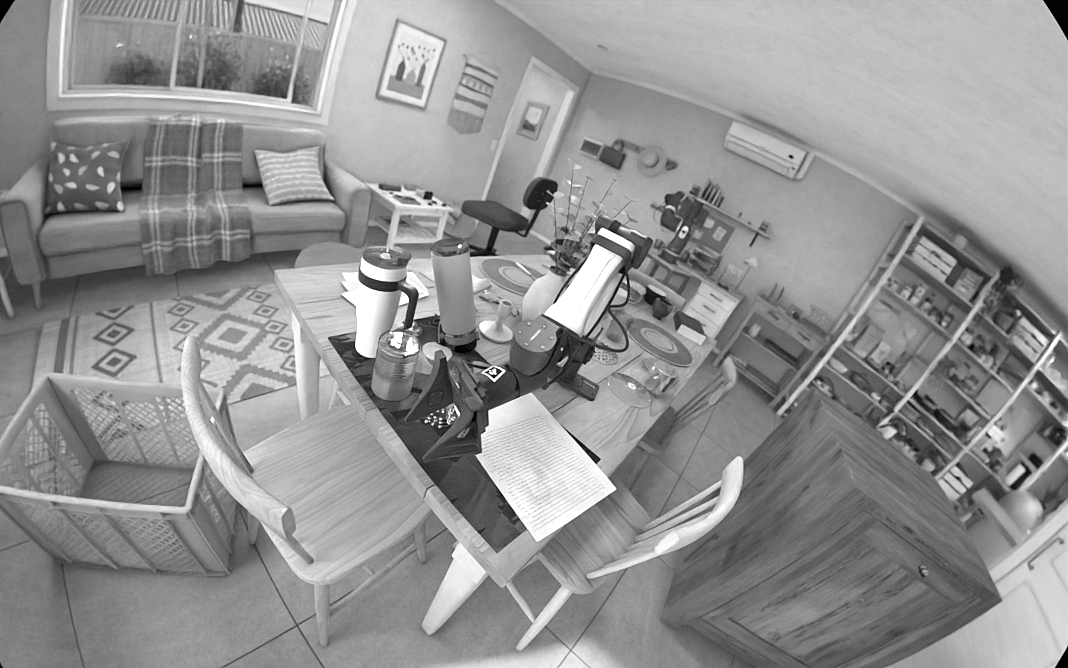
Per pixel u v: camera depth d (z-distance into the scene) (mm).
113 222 1106
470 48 2730
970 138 1001
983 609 470
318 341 659
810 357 2858
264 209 1769
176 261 1447
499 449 613
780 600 848
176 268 1460
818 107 1934
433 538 1128
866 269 2694
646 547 745
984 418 1881
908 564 607
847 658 749
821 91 1703
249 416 1193
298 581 832
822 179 2769
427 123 2966
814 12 1053
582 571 766
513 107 3521
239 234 1659
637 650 995
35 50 626
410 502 764
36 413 682
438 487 507
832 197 2752
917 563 592
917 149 1493
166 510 526
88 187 1010
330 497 693
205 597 666
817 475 855
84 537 469
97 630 429
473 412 410
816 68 1493
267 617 713
